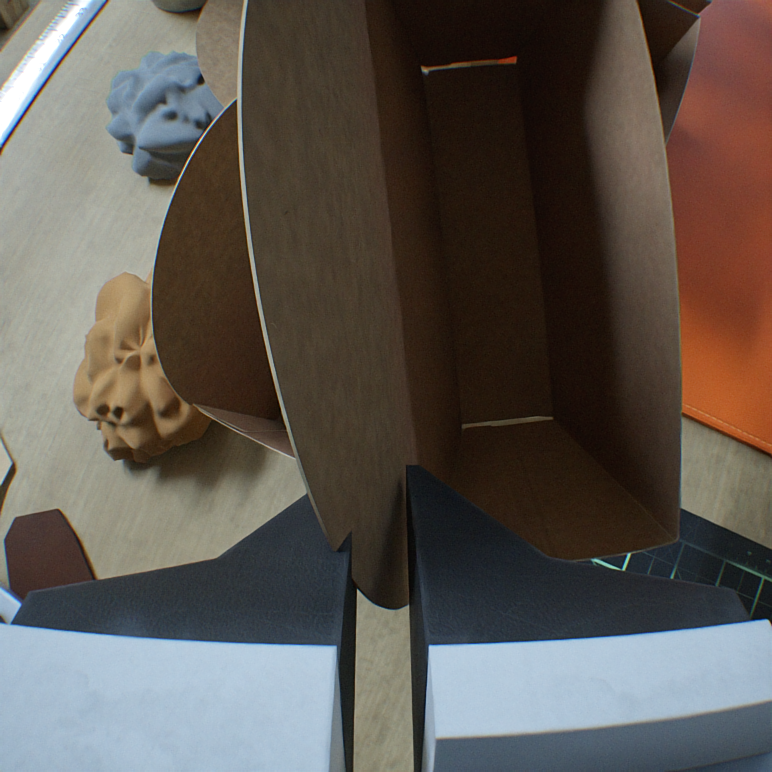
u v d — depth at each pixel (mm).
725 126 374
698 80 382
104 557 302
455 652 63
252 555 85
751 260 351
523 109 196
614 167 151
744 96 382
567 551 149
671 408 142
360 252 110
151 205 348
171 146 324
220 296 242
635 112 137
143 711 55
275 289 73
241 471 316
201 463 316
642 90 132
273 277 73
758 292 346
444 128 199
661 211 136
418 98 183
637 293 151
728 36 396
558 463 187
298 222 82
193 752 51
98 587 74
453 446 194
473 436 208
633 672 60
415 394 146
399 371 132
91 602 70
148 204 348
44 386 321
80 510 307
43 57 372
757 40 398
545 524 160
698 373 332
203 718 55
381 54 138
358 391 103
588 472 179
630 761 57
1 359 324
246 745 53
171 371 231
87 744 51
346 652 77
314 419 83
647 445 154
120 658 60
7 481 309
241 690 58
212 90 328
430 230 183
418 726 78
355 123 112
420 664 75
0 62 373
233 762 51
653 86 128
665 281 139
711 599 72
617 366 165
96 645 62
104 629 67
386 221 130
